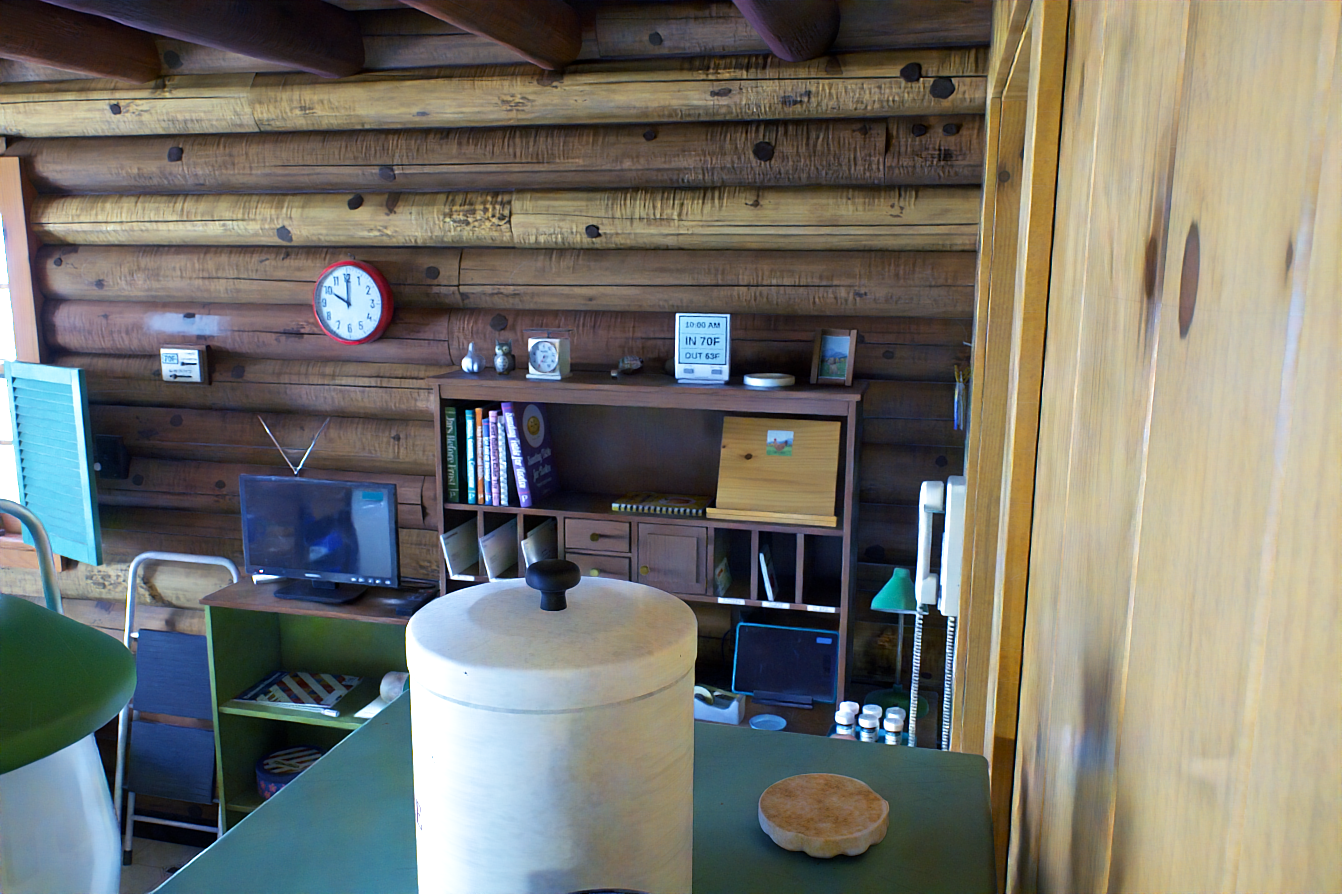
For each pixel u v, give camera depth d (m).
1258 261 0.216
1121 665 0.343
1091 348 0.454
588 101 2.590
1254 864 0.197
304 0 2.476
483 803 0.421
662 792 0.440
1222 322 0.242
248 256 2.902
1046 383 0.642
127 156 2.930
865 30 2.412
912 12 2.372
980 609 1.666
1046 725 0.543
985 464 1.624
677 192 2.593
